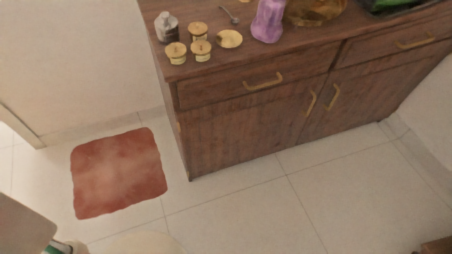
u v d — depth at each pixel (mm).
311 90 1036
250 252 1212
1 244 372
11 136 1495
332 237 1253
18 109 1238
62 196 1329
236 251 1213
